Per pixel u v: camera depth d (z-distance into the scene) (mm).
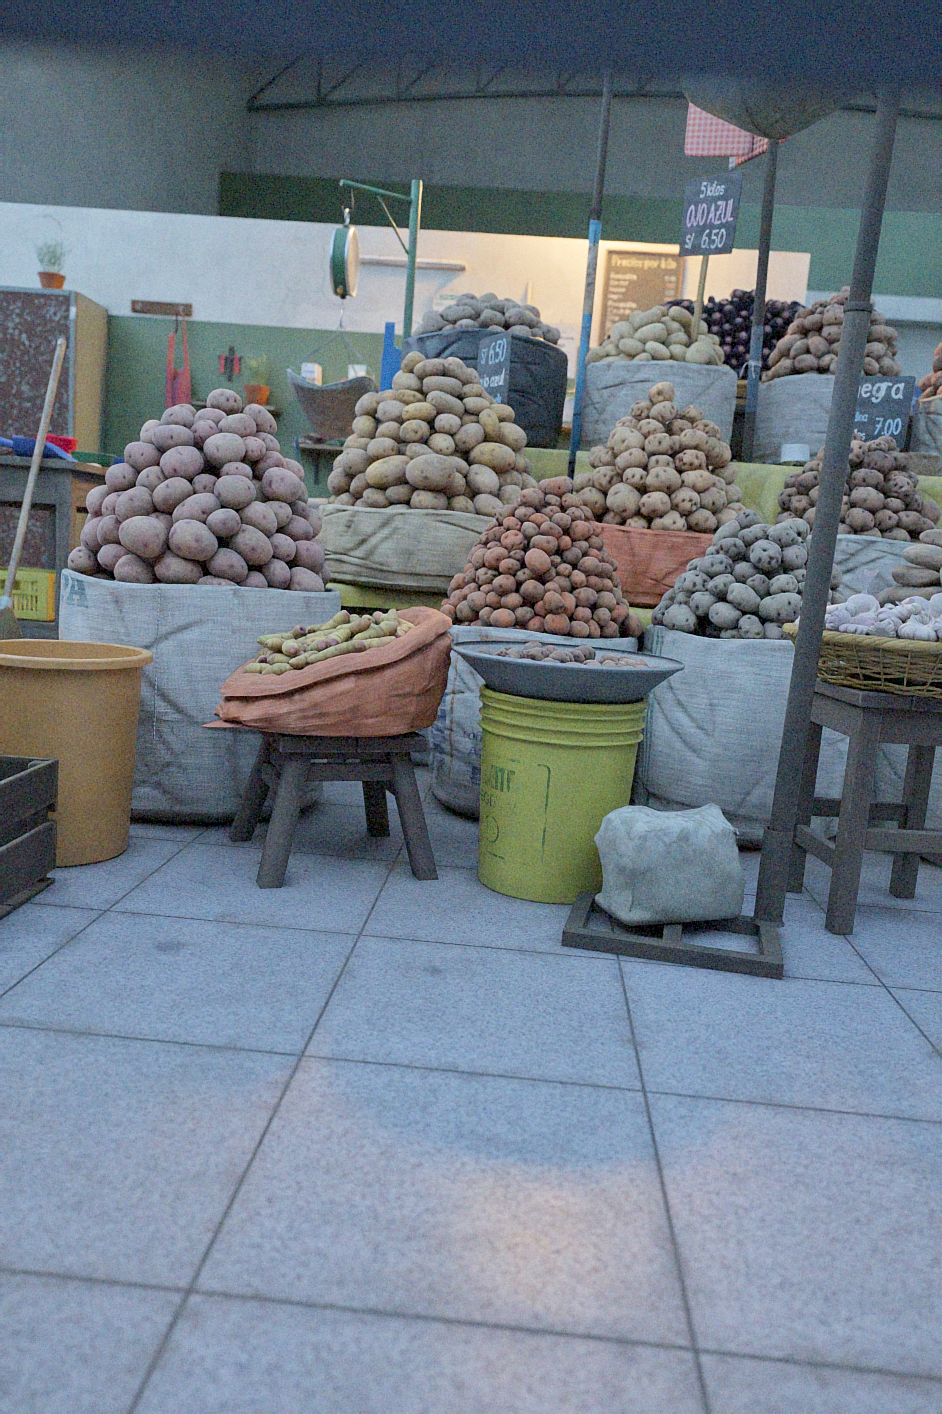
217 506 2111
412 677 1818
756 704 2215
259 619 2102
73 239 6172
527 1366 789
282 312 6155
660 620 2408
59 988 1363
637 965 1594
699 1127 1145
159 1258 874
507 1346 807
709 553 2398
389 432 2730
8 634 3373
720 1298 879
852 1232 982
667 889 1690
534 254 6021
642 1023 1393
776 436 3364
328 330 6153
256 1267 872
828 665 1788
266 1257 885
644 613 2695
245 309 6166
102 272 6188
